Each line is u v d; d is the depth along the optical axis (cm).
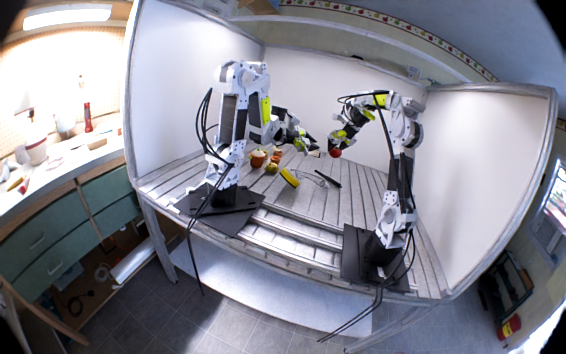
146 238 95.9
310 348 73.9
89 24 31.3
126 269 71.7
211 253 98.9
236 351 66.4
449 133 62.9
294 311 76.9
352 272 40.7
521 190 17.8
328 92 115.6
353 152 127.4
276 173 87.3
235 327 79.7
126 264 73.7
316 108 123.0
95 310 43.3
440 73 132.6
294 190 76.7
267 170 85.9
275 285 89.5
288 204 67.1
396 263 44.5
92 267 63.0
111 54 56.4
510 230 18.7
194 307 83.6
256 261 48.7
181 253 92.3
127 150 48.7
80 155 41.6
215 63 78.9
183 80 64.9
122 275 68.1
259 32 185.0
